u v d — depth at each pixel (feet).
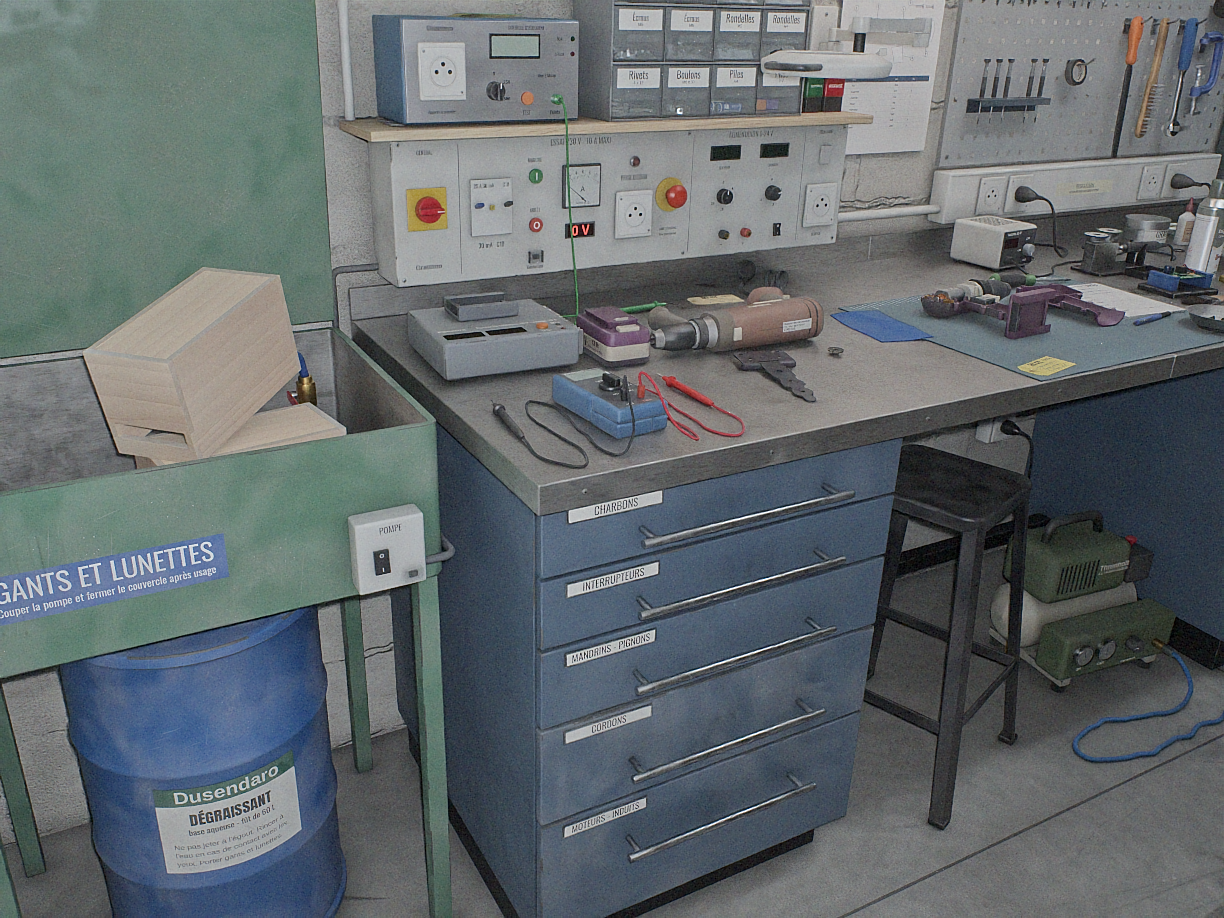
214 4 4.703
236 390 4.590
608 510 4.278
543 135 5.407
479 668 5.138
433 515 4.546
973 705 6.370
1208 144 8.873
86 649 4.013
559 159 5.689
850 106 6.967
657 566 4.521
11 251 4.734
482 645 5.036
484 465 4.355
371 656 6.744
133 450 4.487
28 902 5.651
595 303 6.267
